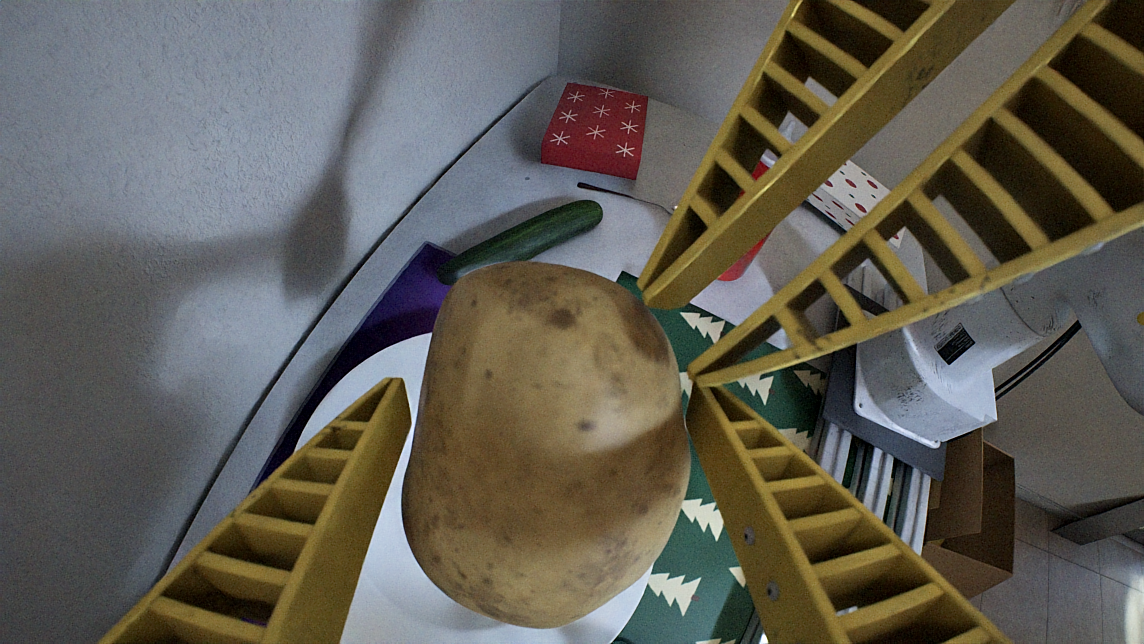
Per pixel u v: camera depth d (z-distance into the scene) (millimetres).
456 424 81
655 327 89
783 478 74
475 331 82
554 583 75
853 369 370
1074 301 162
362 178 397
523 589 76
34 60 93
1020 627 796
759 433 79
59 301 148
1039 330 194
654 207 501
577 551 75
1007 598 852
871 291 471
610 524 76
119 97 142
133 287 198
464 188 497
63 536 167
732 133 65
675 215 72
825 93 520
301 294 381
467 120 530
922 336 299
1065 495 881
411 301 414
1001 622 814
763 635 258
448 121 491
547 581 75
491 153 532
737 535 68
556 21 604
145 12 131
